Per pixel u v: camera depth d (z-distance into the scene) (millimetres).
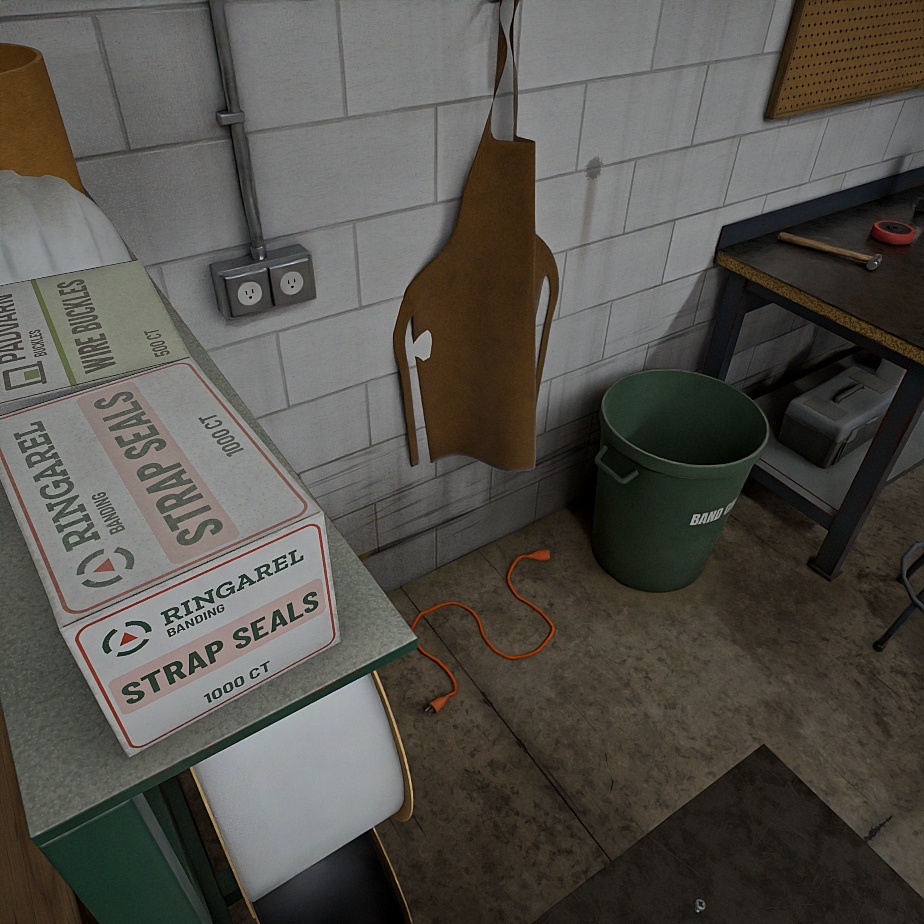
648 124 1869
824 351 3145
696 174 2074
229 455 449
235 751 698
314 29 1304
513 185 1607
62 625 350
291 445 1797
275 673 466
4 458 442
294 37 1293
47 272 695
